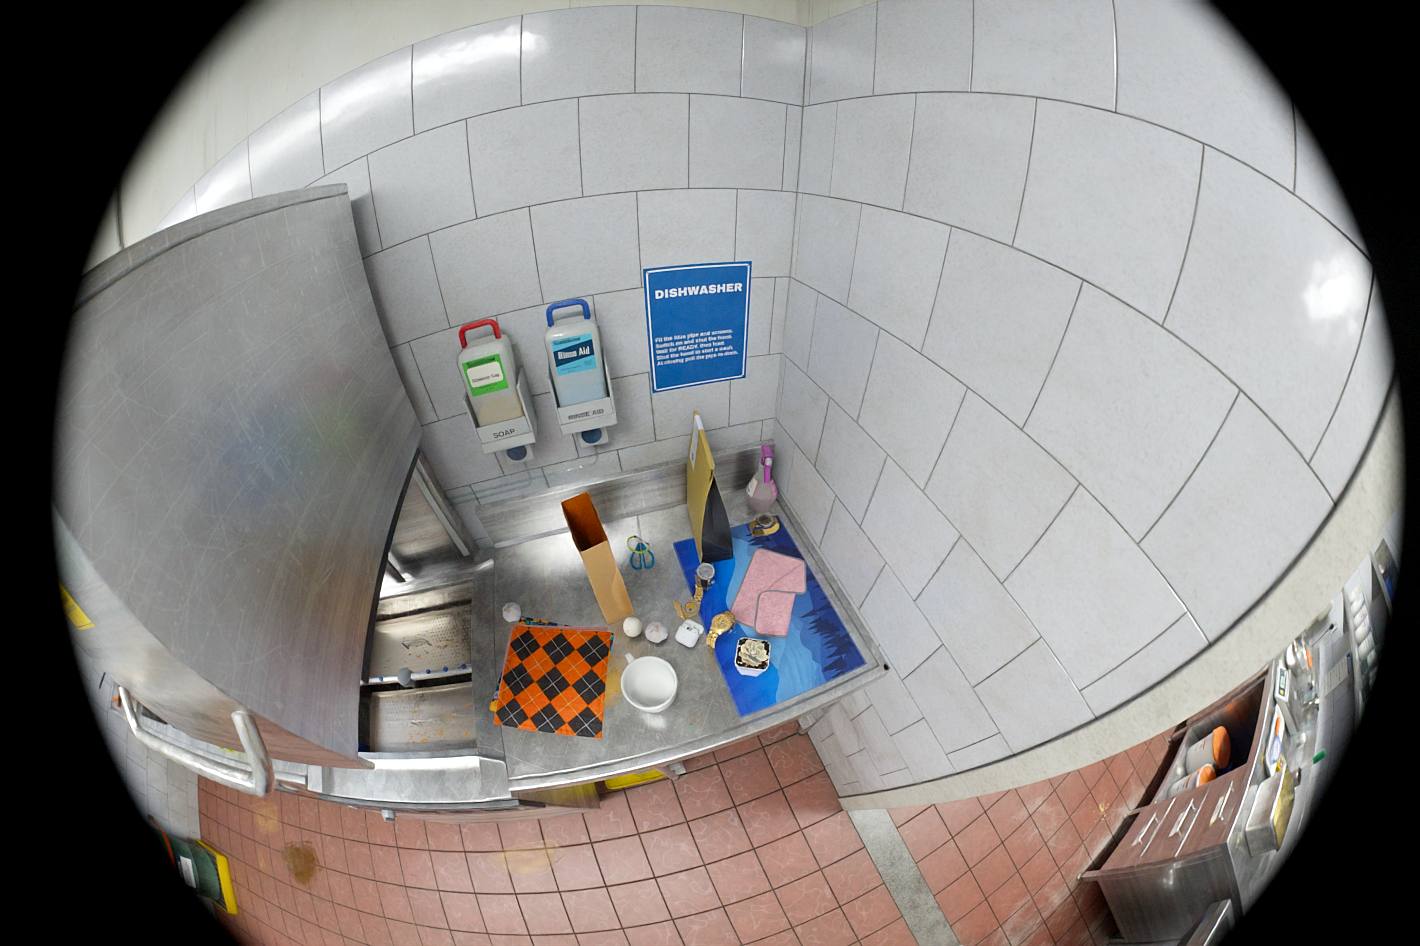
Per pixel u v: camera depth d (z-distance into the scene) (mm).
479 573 929
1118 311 234
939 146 353
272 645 174
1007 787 418
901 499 663
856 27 335
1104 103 127
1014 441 413
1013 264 338
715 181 632
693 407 983
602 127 490
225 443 154
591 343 683
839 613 898
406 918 466
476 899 689
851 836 1056
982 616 507
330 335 349
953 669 579
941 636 606
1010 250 334
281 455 247
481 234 537
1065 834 807
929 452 571
